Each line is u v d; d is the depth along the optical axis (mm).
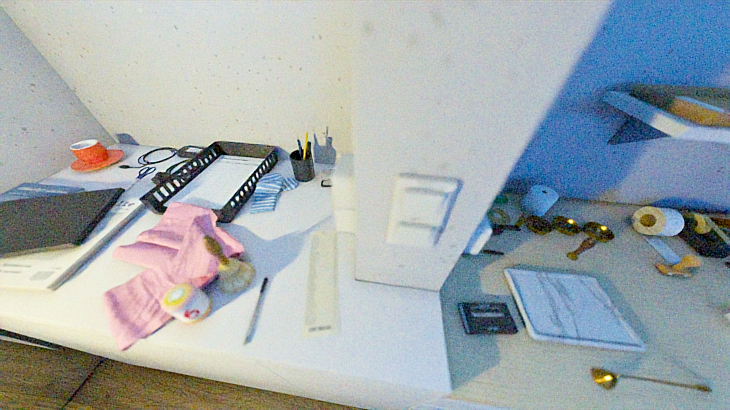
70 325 437
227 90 729
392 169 290
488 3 171
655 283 582
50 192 683
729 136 419
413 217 334
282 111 754
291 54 630
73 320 441
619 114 621
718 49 504
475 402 405
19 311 451
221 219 622
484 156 260
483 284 568
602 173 750
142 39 657
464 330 488
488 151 255
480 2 171
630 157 700
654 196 782
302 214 670
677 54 519
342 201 373
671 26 489
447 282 570
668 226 645
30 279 478
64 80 786
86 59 722
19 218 577
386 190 317
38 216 583
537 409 396
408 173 291
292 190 751
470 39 187
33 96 723
